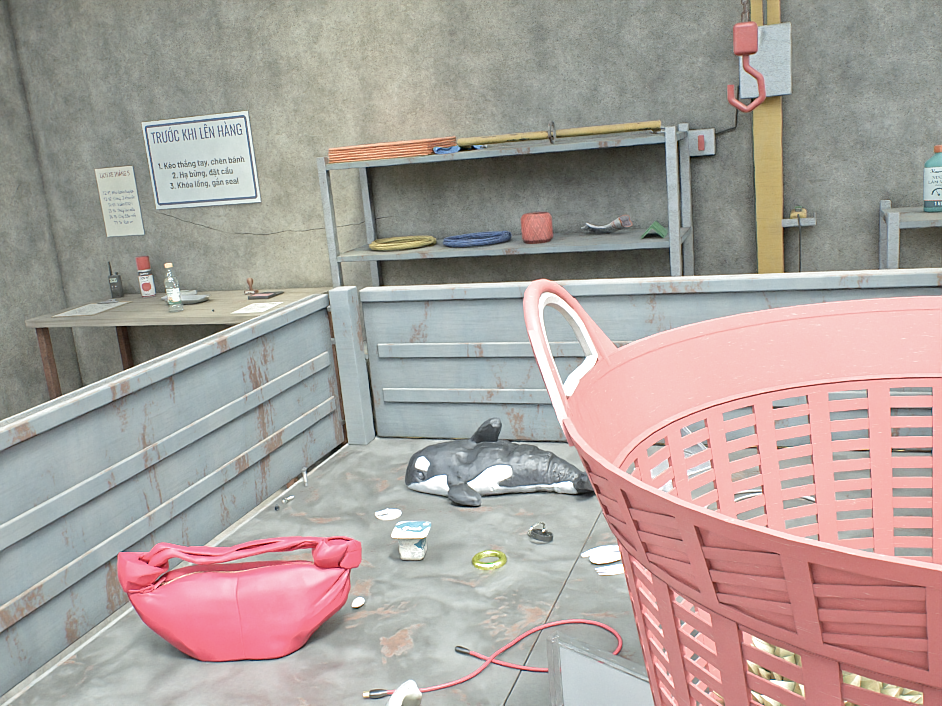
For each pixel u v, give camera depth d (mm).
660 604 706
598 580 1499
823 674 578
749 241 3771
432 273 4265
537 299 843
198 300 4315
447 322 2160
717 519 565
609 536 1651
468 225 4149
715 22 3606
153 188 4637
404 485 1979
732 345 1080
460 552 1644
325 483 2034
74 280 4954
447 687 1252
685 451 2020
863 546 1111
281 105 4300
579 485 1797
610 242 3570
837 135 3566
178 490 1690
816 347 1101
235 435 1858
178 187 4587
